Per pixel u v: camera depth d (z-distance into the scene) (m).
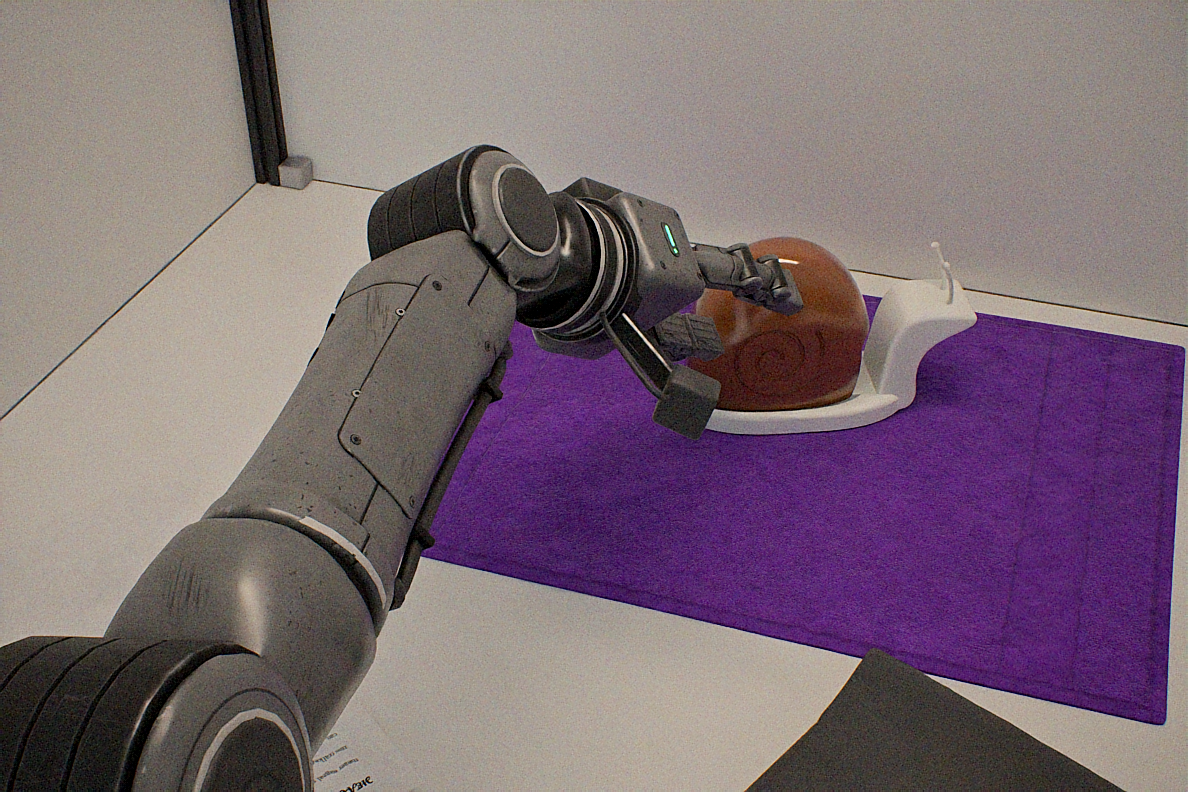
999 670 0.782
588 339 0.745
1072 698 0.766
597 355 0.792
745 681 0.781
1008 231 1.037
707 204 1.104
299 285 1.086
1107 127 0.976
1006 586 0.831
